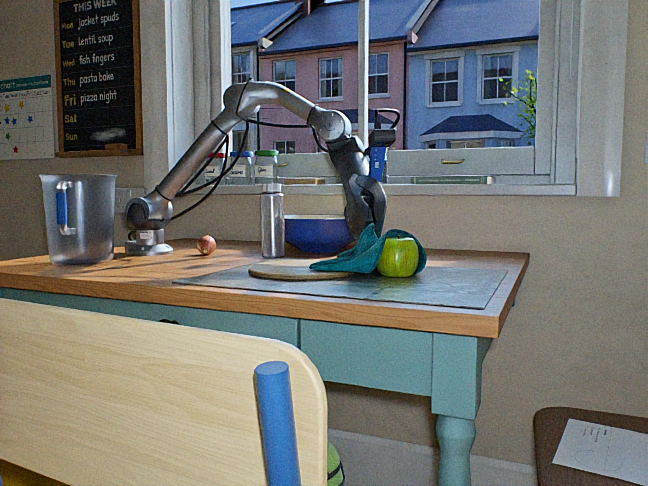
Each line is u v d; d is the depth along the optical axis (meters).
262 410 0.338
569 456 0.928
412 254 0.921
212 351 0.387
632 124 1.228
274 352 0.363
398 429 1.517
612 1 1.202
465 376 0.715
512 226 1.351
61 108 1.906
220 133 1.231
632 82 1.221
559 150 1.407
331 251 1.355
